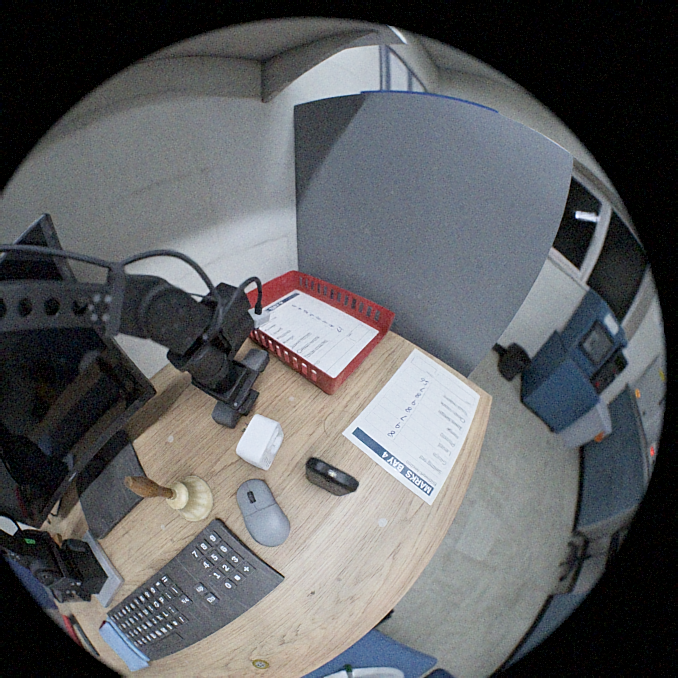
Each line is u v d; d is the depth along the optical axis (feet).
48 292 0.177
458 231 0.866
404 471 0.990
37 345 0.278
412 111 0.391
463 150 0.440
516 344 3.966
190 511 0.772
